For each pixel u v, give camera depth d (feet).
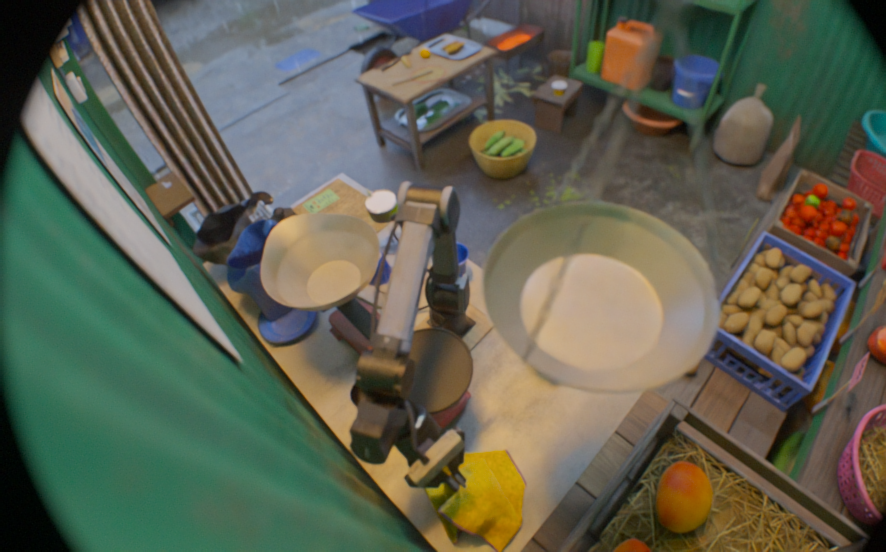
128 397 0.560
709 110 8.039
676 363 1.340
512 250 1.696
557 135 9.172
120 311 0.763
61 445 0.310
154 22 3.862
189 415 0.716
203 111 4.760
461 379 2.396
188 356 0.983
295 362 3.235
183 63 14.334
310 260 2.967
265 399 1.629
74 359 0.476
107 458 0.366
